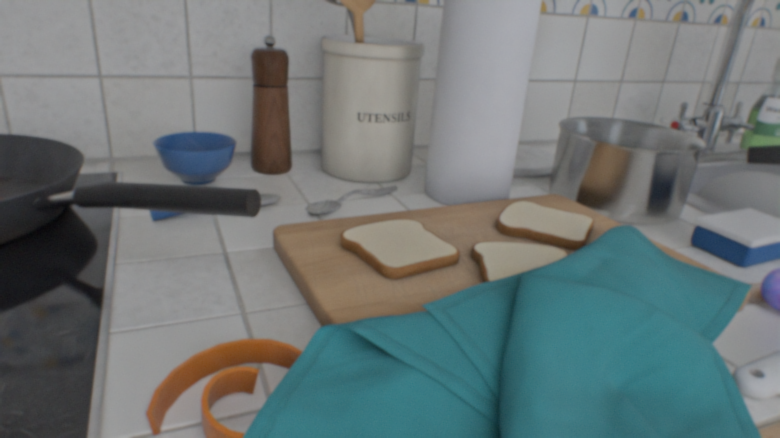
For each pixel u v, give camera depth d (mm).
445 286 398
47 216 469
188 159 578
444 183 602
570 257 408
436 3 753
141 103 660
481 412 296
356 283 393
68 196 425
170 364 327
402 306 368
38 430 267
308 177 667
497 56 538
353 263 421
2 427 267
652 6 896
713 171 861
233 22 664
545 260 428
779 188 610
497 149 579
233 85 693
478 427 290
